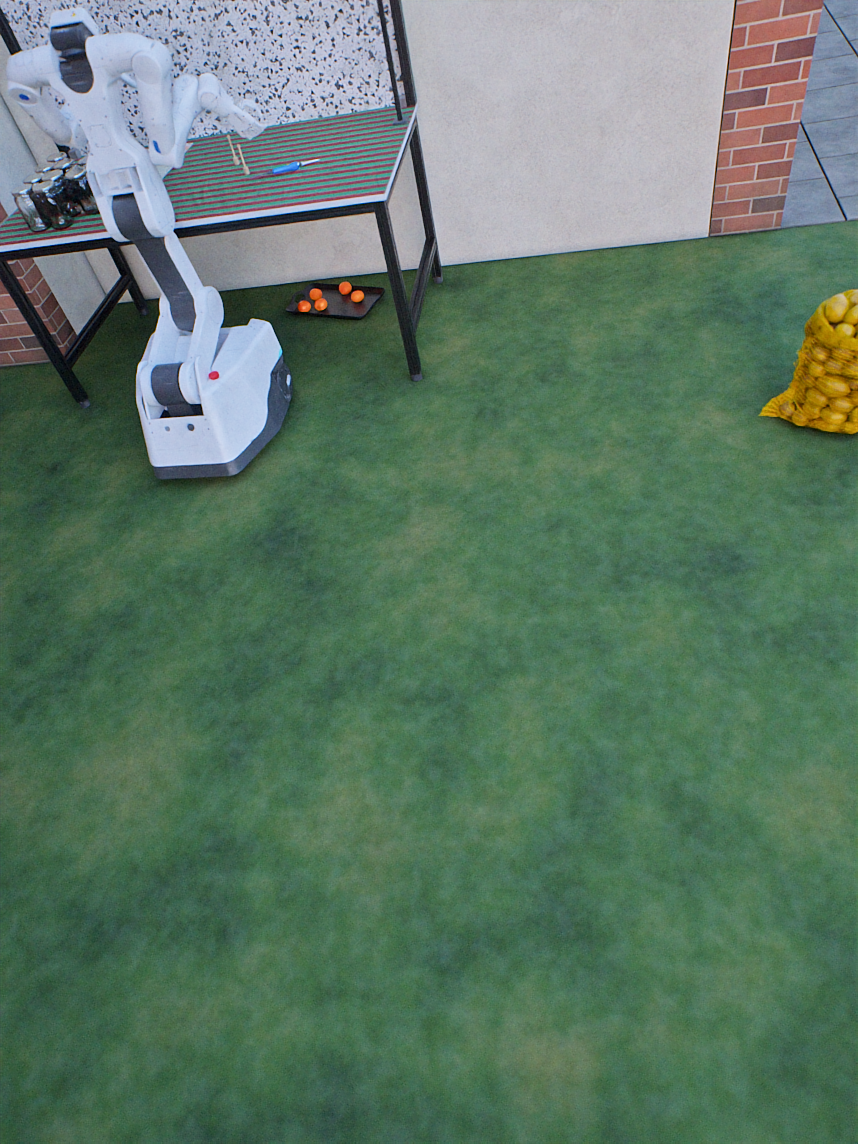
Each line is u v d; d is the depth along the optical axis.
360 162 2.937
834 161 3.883
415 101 3.220
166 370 2.845
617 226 3.669
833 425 2.630
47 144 3.706
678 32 3.057
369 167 2.889
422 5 3.092
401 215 3.759
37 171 3.086
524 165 3.509
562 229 3.714
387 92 3.241
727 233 3.629
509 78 3.249
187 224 2.887
